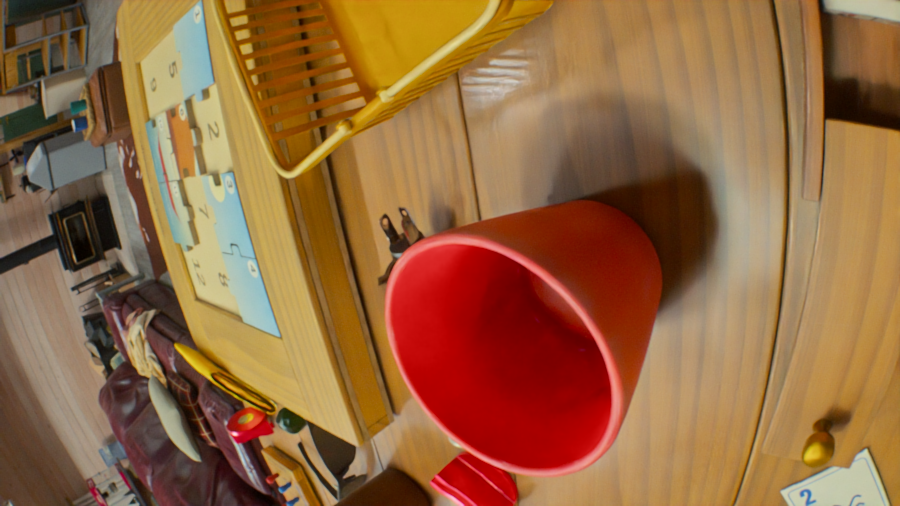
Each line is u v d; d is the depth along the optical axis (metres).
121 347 3.129
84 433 4.301
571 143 0.238
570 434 0.198
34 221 3.864
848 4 0.111
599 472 0.297
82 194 4.319
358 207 0.358
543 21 0.223
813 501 0.195
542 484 0.337
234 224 0.394
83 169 3.630
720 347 0.219
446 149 0.289
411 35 0.272
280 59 0.319
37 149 3.309
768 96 0.169
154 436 2.404
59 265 4.142
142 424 2.528
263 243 0.370
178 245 0.533
